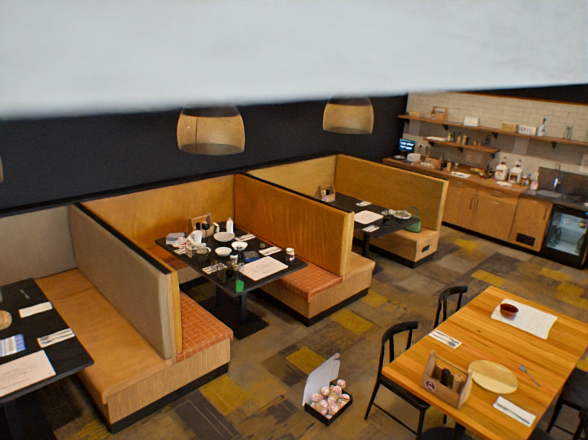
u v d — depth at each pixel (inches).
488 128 264.92
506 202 251.61
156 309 122.20
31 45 14.50
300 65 23.08
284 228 197.49
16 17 14.00
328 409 132.09
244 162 225.70
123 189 180.92
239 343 162.92
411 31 29.06
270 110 227.54
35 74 14.83
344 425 129.09
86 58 15.78
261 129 227.10
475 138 278.79
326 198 229.79
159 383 127.88
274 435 124.63
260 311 183.49
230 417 130.02
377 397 140.26
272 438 123.63
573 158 241.38
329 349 161.95
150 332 130.13
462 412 97.91
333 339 167.72
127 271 132.59
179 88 18.66
